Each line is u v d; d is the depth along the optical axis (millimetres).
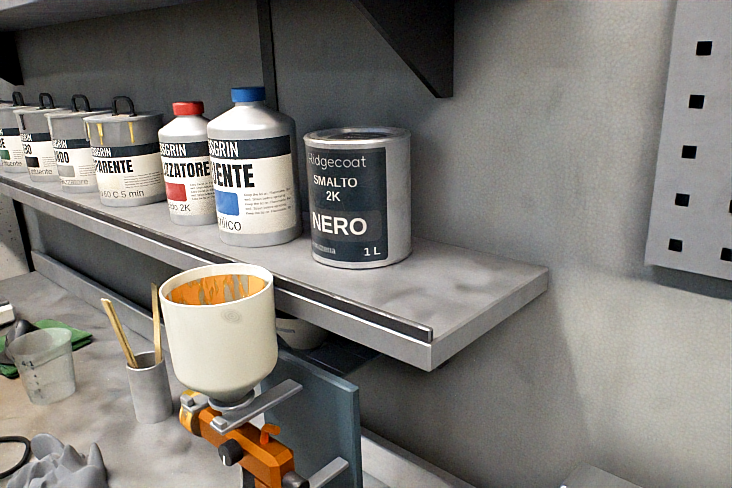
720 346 474
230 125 610
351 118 689
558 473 621
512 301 514
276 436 624
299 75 730
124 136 817
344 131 619
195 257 631
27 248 1744
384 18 487
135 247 729
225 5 793
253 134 609
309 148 562
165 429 906
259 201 632
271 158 623
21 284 1521
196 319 461
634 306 515
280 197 642
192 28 860
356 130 622
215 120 632
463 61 566
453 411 703
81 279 1377
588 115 498
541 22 504
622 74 470
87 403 981
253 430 537
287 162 639
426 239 660
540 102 524
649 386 525
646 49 453
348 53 665
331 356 702
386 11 487
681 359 499
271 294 500
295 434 596
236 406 522
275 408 609
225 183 633
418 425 753
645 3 445
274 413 613
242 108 631
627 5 454
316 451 577
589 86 491
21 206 1673
